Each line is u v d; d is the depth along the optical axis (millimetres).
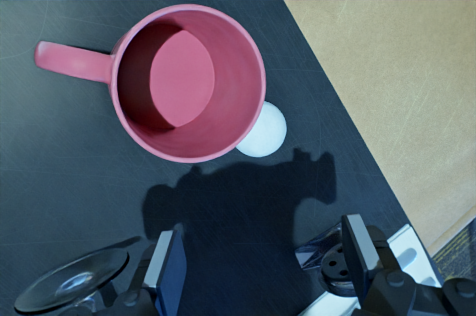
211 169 325
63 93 279
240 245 348
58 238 298
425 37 726
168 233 170
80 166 293
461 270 1519
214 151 223
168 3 288
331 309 389
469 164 827
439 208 825
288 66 327
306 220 364
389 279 125
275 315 375
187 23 260
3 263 290
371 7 679
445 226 840
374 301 119
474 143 817
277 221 355
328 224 373
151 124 299
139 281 150
